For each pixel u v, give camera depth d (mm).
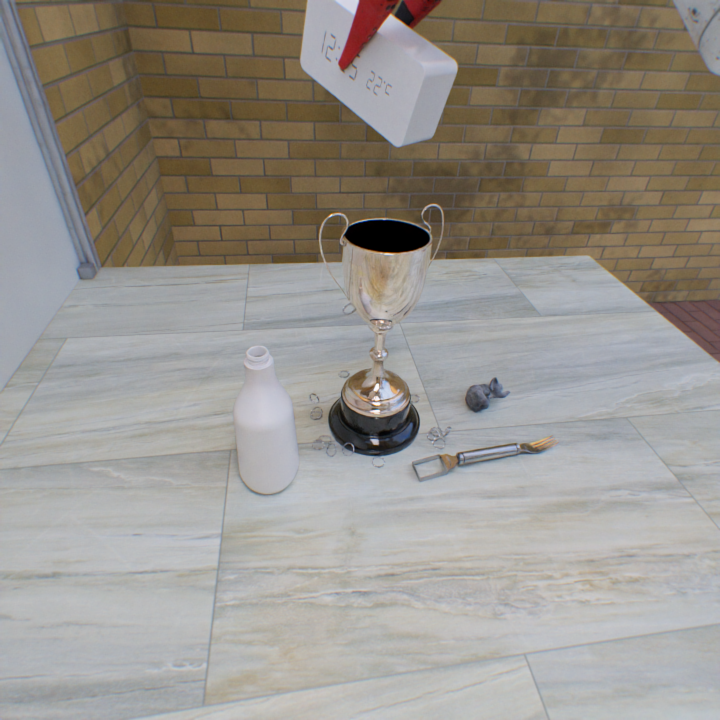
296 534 603
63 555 569
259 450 595
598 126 2238
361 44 405
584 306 1106
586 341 988
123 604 527
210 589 544
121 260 1537
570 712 464
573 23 1973
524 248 2564
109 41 1560
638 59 2093
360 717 453
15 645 491
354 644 504
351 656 494
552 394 846
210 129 2000
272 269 1186
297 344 934
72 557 568
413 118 414
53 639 497
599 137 2269
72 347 894
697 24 253
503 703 467
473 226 2442
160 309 1013
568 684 483
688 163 2418
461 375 878
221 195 2164
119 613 519
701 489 690
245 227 2266
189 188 2126
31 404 769
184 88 1902
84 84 1340
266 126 2025
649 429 785
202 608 527
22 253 875
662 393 862
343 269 591
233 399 799
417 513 635
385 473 687
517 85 2079
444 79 405
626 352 962
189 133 1998
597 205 2479
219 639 502
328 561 576
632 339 1002
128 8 1734
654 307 2880
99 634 502
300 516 624
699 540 623
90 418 750
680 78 2167
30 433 720
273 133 2045
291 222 2285
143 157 1845
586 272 1252
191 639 501
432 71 389
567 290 1166
